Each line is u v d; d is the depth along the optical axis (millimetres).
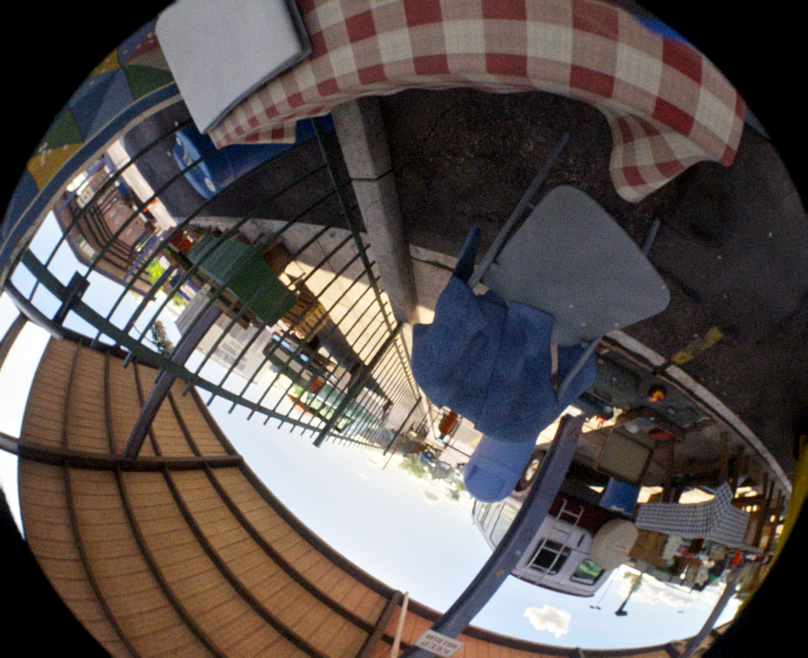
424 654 846
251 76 82
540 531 2034
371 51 70
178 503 2434
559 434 1833
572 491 2109
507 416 550
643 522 890
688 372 649
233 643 840
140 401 3650
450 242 1096
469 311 516
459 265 692
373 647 1647
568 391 570
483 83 99
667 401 864
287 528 3919
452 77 90
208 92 94
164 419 4040
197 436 4624
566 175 512
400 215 1099
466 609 1059
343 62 81
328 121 647
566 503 2122
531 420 550
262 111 140
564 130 387
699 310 451
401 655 969
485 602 1067
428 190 884
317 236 835
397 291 1543
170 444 3571
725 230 199
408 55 69
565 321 536
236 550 2519
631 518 1688
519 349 587
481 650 1985
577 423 1621
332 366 3951
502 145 549
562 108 328
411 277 1538
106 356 3355
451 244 1105
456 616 1036
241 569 2205
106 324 278
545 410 532
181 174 303
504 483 1488
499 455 1530
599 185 463
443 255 1205
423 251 1262
